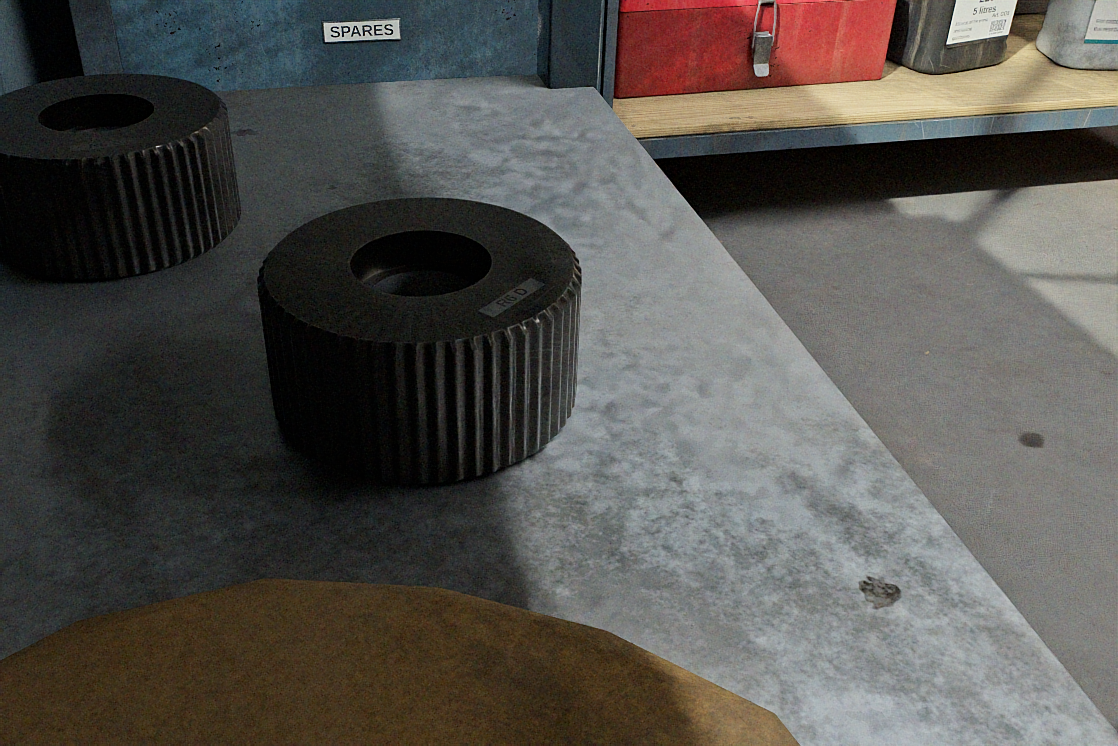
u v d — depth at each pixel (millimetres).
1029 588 1070
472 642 283
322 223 435
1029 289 1577
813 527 383
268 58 1327
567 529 378
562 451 415
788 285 1567
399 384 369
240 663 275
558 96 738
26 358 457
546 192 609
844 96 1645
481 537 374
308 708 263
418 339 365
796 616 347
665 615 346
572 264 412
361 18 1328
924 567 367
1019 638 342
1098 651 1005
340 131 675
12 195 493
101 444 410
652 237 566
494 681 273
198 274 521
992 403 1333
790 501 394
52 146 492
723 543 374
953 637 342
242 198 592
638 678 275
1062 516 1161
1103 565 1100
